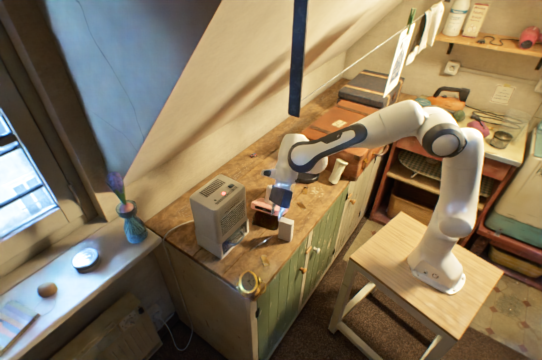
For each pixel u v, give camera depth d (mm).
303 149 975
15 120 849
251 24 591
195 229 1176
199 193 1069
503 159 1647
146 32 569
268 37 738
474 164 942
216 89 831
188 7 480
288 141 1092
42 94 860
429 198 2499
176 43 538
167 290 1666
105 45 671
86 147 989
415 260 1271
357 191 1908
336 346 1748
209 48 556
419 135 938
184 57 545
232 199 1065
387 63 2262
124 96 740
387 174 2173
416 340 1772
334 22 1117
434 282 1241
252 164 1633
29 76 845
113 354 1295
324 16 933
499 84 1939
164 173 1314
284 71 1314
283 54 1011
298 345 1752
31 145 905
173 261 1346
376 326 1833
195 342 1766
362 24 1686
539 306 1922
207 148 1481
